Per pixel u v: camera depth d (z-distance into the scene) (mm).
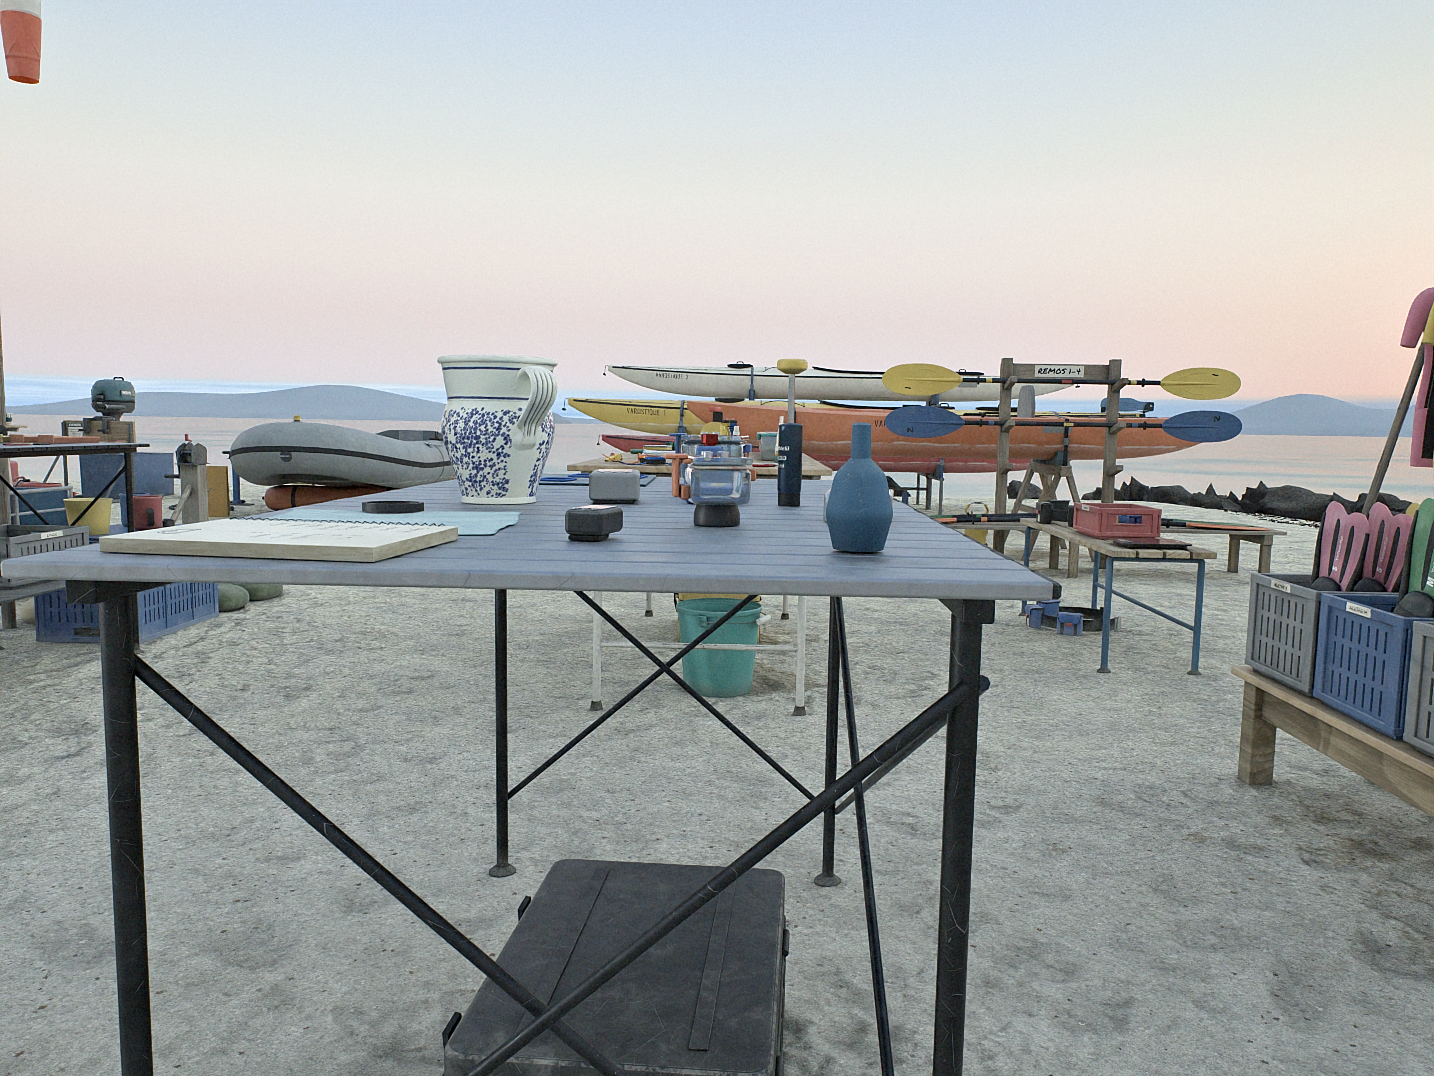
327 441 8486
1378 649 2082
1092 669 3850
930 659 3973
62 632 4018
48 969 1651
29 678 3465
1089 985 1654
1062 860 2134
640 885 1477
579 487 1625
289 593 5229
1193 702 3403
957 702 747
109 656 772
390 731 2941
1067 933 1824
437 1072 1406
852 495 819
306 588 5392
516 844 2169
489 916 1852
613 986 1211
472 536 913
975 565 775
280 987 1610
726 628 3317
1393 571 2354
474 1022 1134
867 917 1182
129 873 792
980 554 841
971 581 698
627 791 2493
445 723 3028
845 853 2151
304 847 2137
